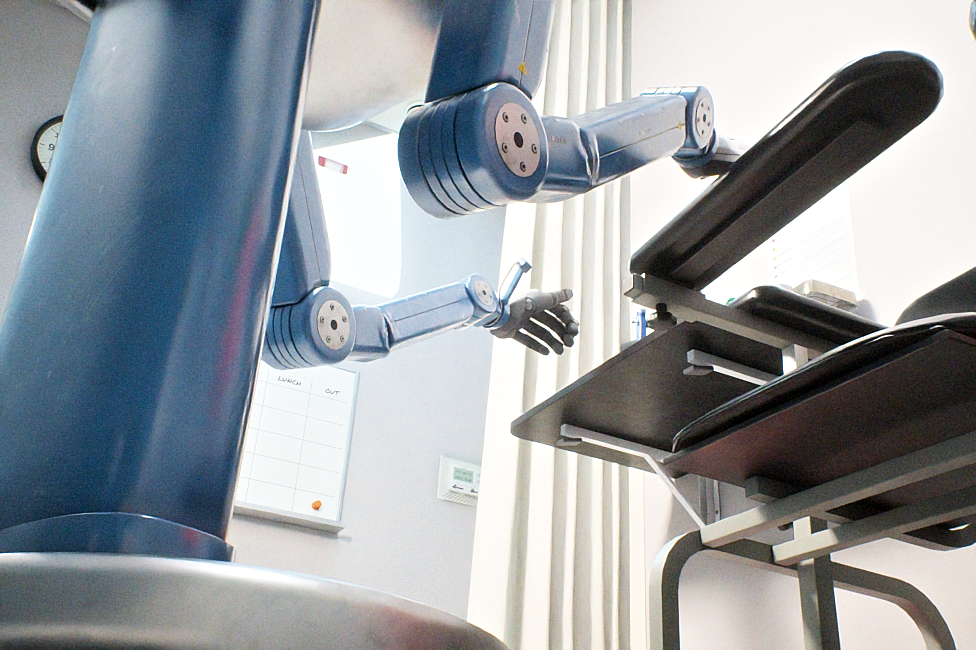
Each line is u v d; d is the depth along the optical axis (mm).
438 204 1021
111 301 814
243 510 3311
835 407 1089
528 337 2092
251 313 835
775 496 1268
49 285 889
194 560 676
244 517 3352
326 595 686
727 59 2524
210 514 759
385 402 3745
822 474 1252
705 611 2062
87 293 840
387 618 704
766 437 1169
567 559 2266
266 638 658
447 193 1006
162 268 809
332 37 1155
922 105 1158
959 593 1590
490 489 2327
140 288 806
